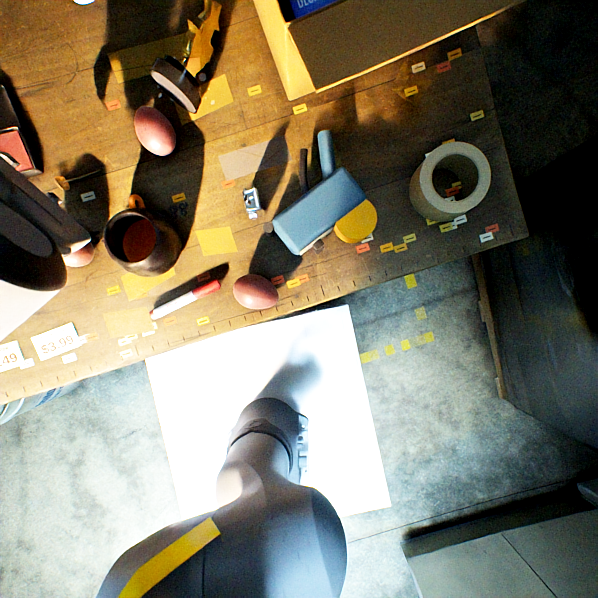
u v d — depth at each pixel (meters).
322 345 0.629
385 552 1.436
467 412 1.415
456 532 1.400
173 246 0.474
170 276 0.514
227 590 0.252
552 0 1.356
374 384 1.409
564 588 1.045
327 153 0.475
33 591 1.435
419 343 1.403
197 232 0.511
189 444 0.636
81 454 1.416
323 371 0.631
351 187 0.468
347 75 0.348
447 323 1.401
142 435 1.414
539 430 1.418
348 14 0.367
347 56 0.354
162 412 0.633
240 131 0.506
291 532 0.268
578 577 1.065
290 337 0.629
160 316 0.506
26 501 1.422
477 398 1.413
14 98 0.504
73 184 0.508
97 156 0.507
